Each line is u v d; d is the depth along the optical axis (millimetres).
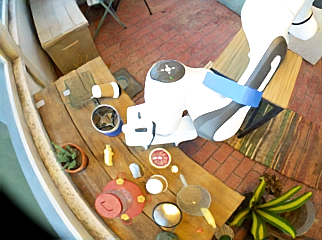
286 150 1126
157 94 302
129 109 359
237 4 2361
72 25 1124
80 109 513
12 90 377
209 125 279
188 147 1083
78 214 198
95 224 194
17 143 249
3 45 443
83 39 1244
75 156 311
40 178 212
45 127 392
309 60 1916
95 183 319
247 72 313
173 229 253
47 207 153
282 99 777
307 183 867
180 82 313
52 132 392
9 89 368
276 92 807
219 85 333
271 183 870
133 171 383
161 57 1706
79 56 1187
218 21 2281
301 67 1903
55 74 1175
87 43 1296
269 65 307
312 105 1510
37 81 653
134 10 2128
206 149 1093
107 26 1832
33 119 373
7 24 604
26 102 405
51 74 1059
